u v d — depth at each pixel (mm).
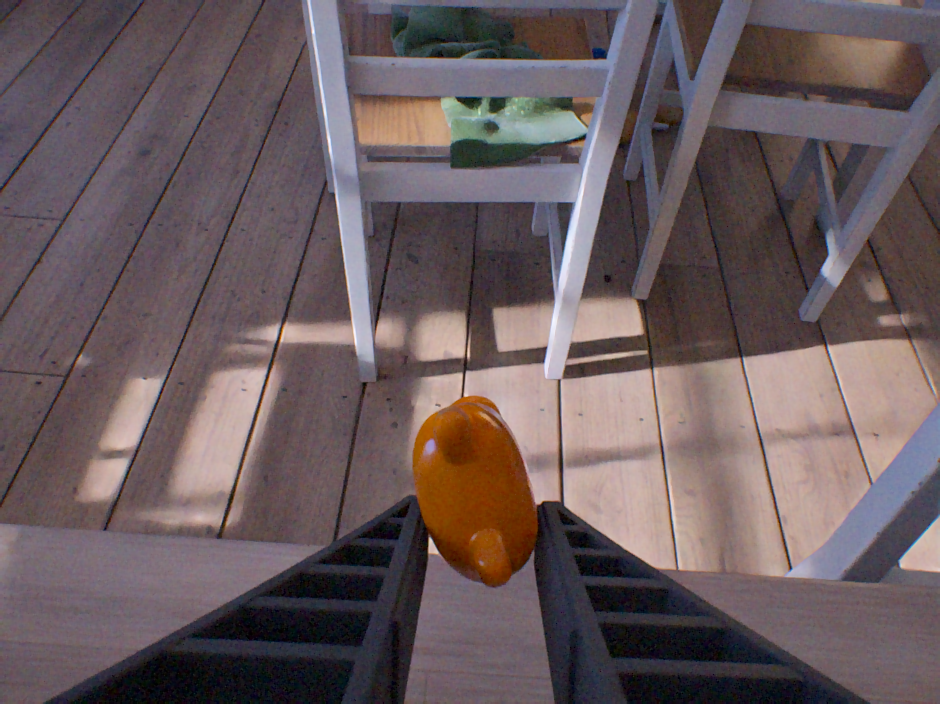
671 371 1291
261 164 1618
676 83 1923
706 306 1398
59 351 1259
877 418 1246
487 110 959
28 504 1074
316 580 109
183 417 1183
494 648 252
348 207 956
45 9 2023
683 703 83
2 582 258
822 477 1165
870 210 1178
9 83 1782
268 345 1288
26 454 1134
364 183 944
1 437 1145
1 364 1235
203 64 1874
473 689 243
